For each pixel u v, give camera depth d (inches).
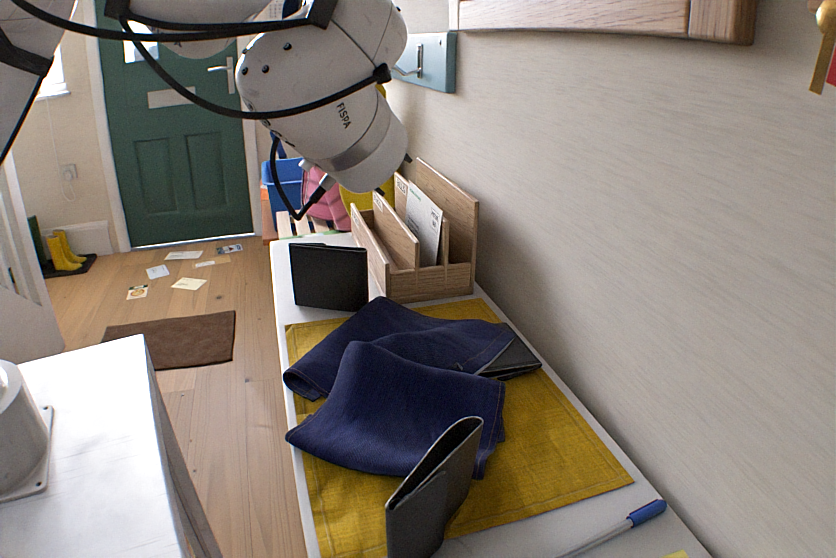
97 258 109.07
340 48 11.74
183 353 75.49
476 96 28.42
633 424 18.05
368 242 29.92
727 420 13.42
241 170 114.18
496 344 22.33
